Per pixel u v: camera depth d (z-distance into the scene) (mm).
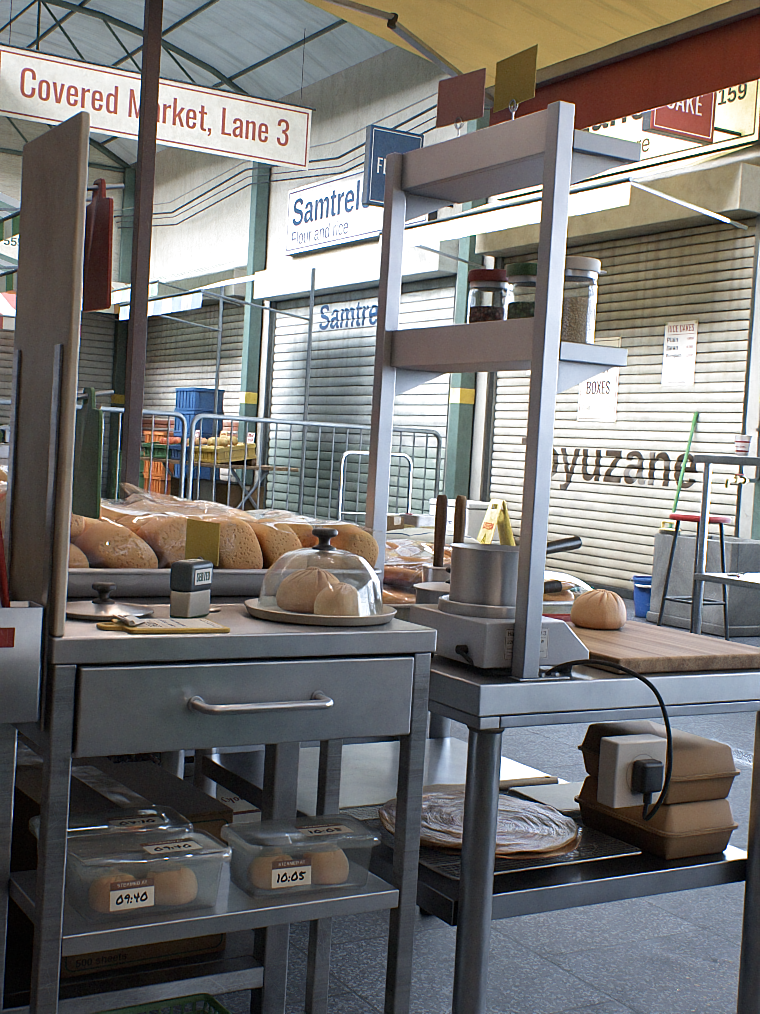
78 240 1351
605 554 9317
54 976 1391
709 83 4169
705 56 4188
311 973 1790
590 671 1766
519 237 9896
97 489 1390
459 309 10607
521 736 4378
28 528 1455
